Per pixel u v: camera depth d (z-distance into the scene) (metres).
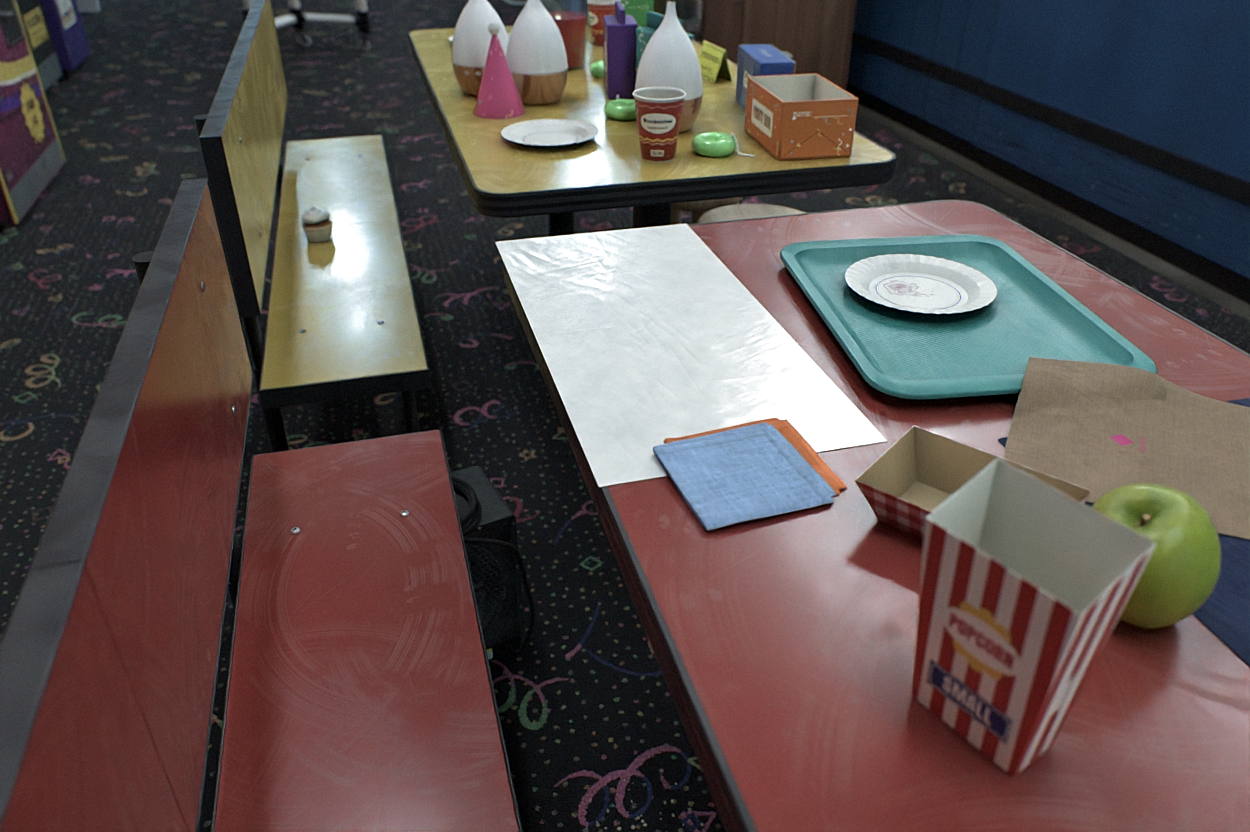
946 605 0.568
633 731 1.520
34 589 0.540
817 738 0.600
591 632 1.707
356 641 1.069
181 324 0.915
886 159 1.657
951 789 0.568
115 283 3.011
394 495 1.303
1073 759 0.587
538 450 2.207
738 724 0.609
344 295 1.862
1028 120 3.657
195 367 0.951
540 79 1.929
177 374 0.869
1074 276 1.223
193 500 0.861
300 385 1.563
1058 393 0.935
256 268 1.516
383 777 0.916
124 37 6.551
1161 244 3.193
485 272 3.093
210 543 0.906
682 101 1.597
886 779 0.574
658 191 1.557
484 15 1.958
